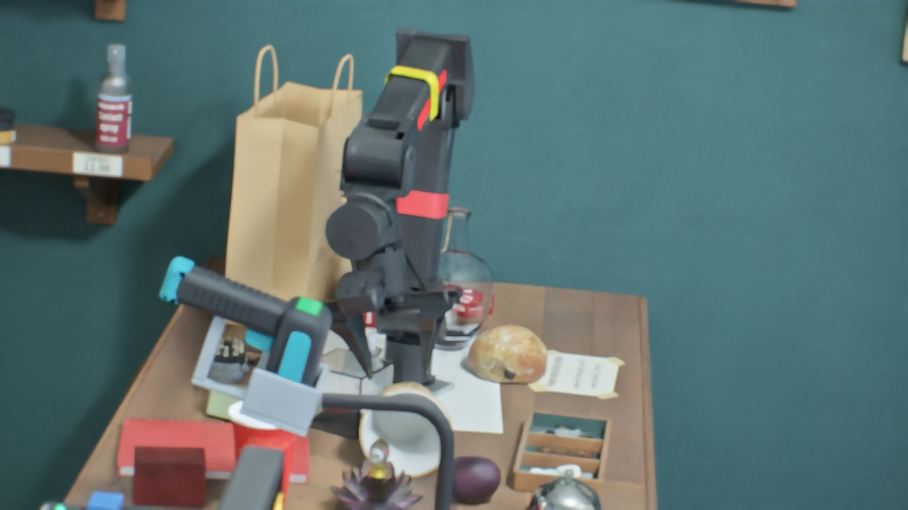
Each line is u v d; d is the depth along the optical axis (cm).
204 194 339.3
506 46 330.6
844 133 331.0
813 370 341.0
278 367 228.8
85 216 341.3
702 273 338.0
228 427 271.8
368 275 257.5
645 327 324.8
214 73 334.2
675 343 341.1
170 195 339.7
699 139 332.5
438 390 290.8
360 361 266.7
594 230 337.2
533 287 338.8
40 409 350.1
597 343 316.3
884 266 336.0
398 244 264.2
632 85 331.0
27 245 343.1
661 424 344.7
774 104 330.5
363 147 259.2
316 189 305.0
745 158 332.9
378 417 274.1
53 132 334.3
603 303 334.0
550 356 309.2
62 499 354.0
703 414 343.9
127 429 268.5
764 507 347.3
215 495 255.0
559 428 279.8
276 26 331.8
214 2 331.4
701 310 339.5
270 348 231.0
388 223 257.9
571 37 329.6
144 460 249.5
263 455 168.2
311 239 306.6
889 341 339.0
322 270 314.2
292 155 305.2
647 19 328.3
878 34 326.8
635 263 338.2
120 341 346.4
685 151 333.1
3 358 348.3
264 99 315.5
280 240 308.5
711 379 342.3
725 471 346.1
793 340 339.9
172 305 344.3
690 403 343.5
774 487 346.3
